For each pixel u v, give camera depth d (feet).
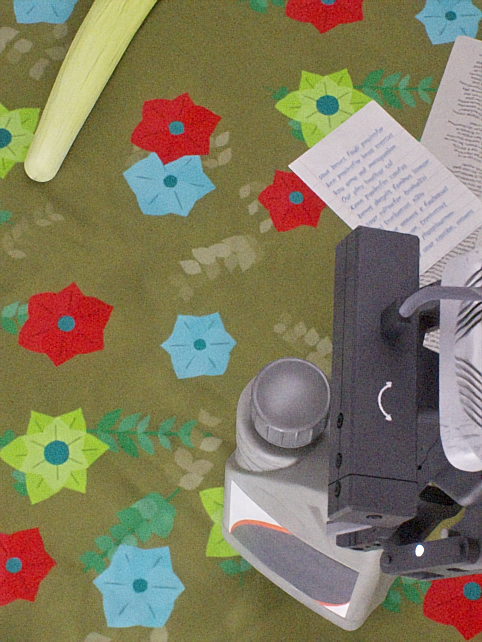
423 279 3.487
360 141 3.624
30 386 3.379
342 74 3.696
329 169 3.594
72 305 3.455
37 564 3.226
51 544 3.243
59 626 3.176
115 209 3.549
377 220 3.543
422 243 3.520
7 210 3.545
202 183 3.578
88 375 3.390
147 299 3.463
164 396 3.373
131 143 3.617
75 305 3.455
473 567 2.318
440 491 2.455
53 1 3.767
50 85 3.675
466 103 3.667
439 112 3.656
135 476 3.302
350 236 2.242
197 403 3.368
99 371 3.394
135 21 3.658
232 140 3.623
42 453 3.320
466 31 3.747
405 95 3.675
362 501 2.100
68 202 3.555
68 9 3.758
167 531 3.256
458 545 2.291
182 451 3.325
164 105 3.658
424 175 3.588
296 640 3.171
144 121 3.640
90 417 3.353
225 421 3.353
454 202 3.561
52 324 3.437
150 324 3.439
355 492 2.101
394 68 3.704
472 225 3.537
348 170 3.593
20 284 3.473
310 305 3.461
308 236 3.528
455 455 2.063
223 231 3.531
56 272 3.486
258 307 3.458
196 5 3.767
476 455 2.039
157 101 3.662
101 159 3.599
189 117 3.646
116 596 3.202
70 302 3.458
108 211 3.547
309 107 3.660
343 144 3.620
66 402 3.366
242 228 3.534
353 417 2.135
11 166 3.589
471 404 2.050
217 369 3.399
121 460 3.316
